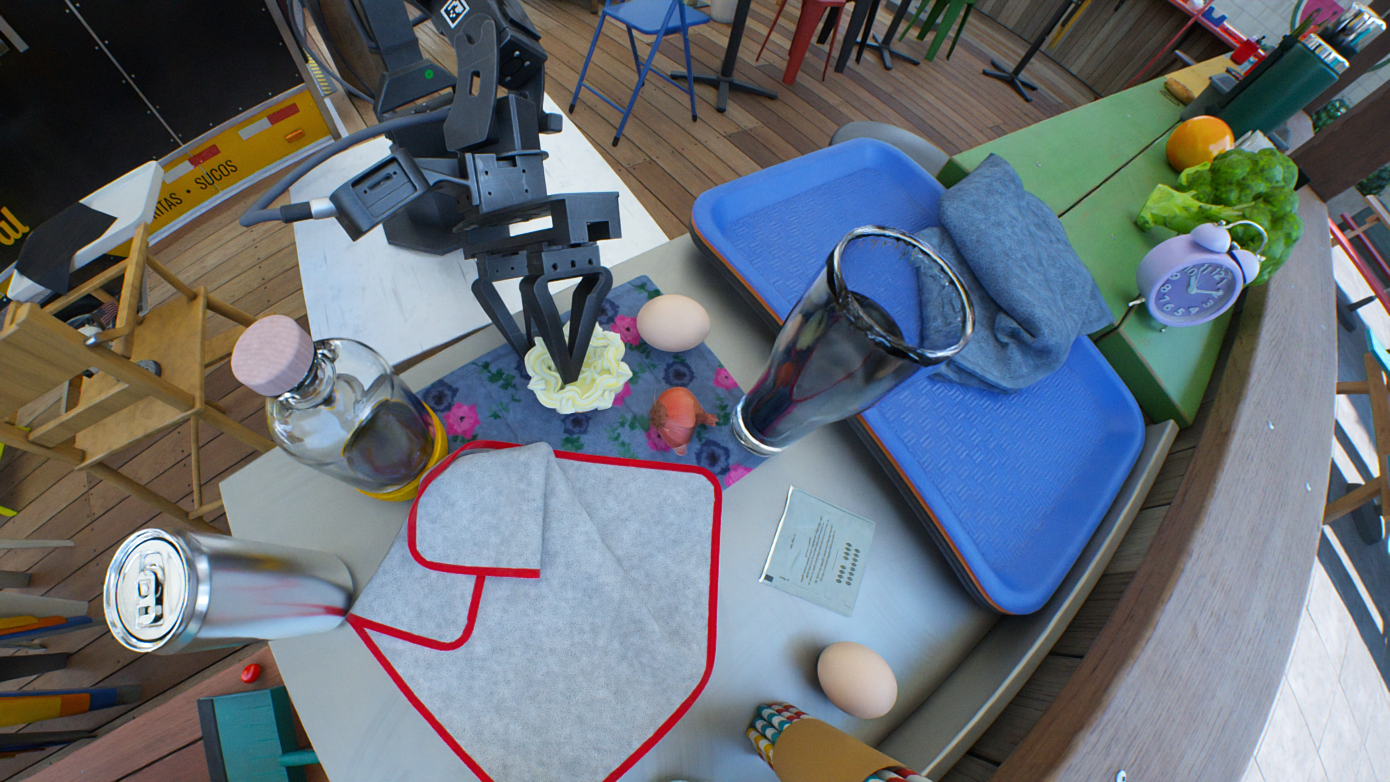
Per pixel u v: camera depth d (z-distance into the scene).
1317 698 0.781
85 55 0.922
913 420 0.293
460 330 0.478
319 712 0.247
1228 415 0.219
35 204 1.154
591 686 0.254
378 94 0.387
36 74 0.857
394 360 0.467
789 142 1.748
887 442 0.266
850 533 0.283
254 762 0.584
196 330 0.752
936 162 0.672
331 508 0.295
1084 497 0.257
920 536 0.283
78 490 1.206
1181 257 0.239
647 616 0.254
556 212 0.198
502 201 0.230
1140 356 0.285
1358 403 1.311
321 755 0.237
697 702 0.251
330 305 0.495
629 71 1.949
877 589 0.271
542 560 0.273
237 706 0.616
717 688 0.254
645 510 0.289
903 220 0.366
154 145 1.323
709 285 0.357
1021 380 0.287
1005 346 0.297
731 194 0.345
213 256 1.559
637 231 0.527
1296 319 0.252
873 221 0.364
